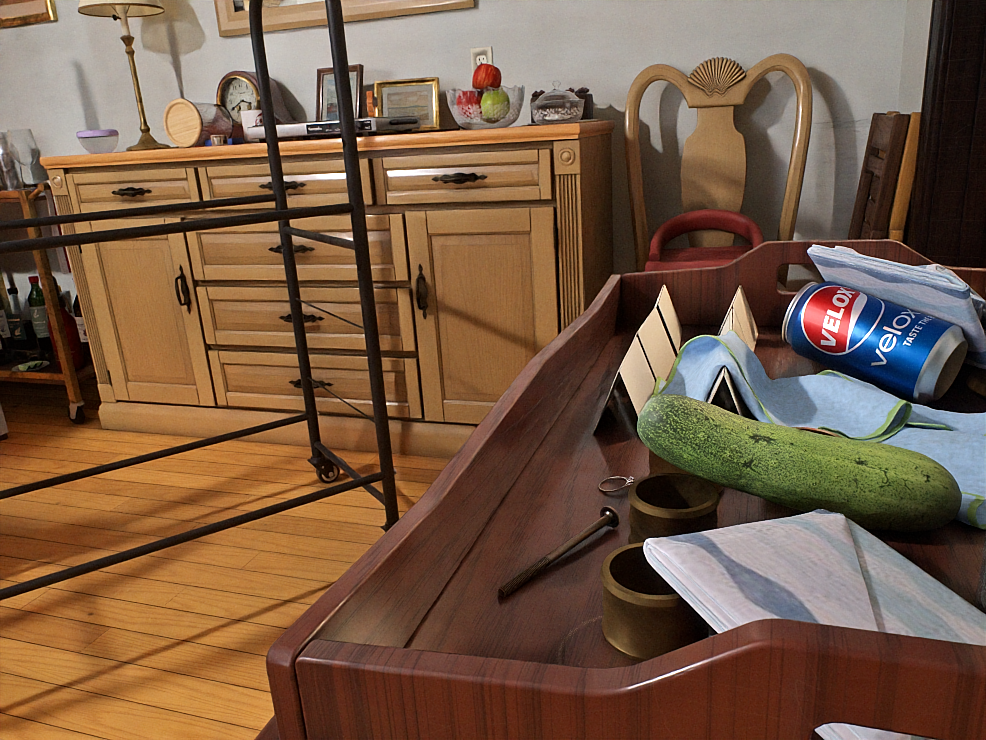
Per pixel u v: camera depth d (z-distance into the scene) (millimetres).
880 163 1840
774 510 439
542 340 2062
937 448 477
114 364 2581
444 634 350
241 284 2342
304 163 2123
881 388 581
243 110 2525
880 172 1819
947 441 479
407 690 244
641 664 224
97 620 1596
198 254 2332
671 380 606
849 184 2152
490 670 236
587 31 2245
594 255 2130
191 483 2212
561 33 2270
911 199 1807
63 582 1746
